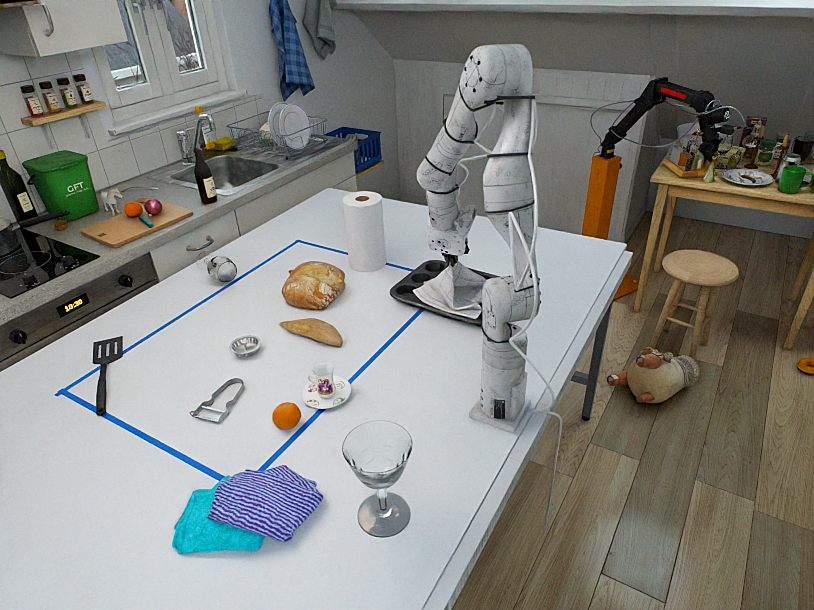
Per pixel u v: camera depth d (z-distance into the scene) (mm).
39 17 1712
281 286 1812
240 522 1009
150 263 1976
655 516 1973
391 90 3938
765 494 2028
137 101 2455
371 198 1788
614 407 2429
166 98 2567
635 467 2155
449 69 3673
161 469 1196
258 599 949
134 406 1365
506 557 1869
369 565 991
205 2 2608
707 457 2179
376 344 1530
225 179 2705
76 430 1305
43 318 1708
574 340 1510
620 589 1761
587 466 2169
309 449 1224
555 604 1731
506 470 1156
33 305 1652
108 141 2322
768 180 2465
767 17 2386
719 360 2657
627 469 2148
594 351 2180
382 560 998
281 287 1807
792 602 1704
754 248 3542
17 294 1645
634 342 2800
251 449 1232
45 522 1097
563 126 3508
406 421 1282
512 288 1091
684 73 2971
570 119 3465
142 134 2440
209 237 2153
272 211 2420
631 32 2769
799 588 1739
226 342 1569
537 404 1316
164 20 2464
